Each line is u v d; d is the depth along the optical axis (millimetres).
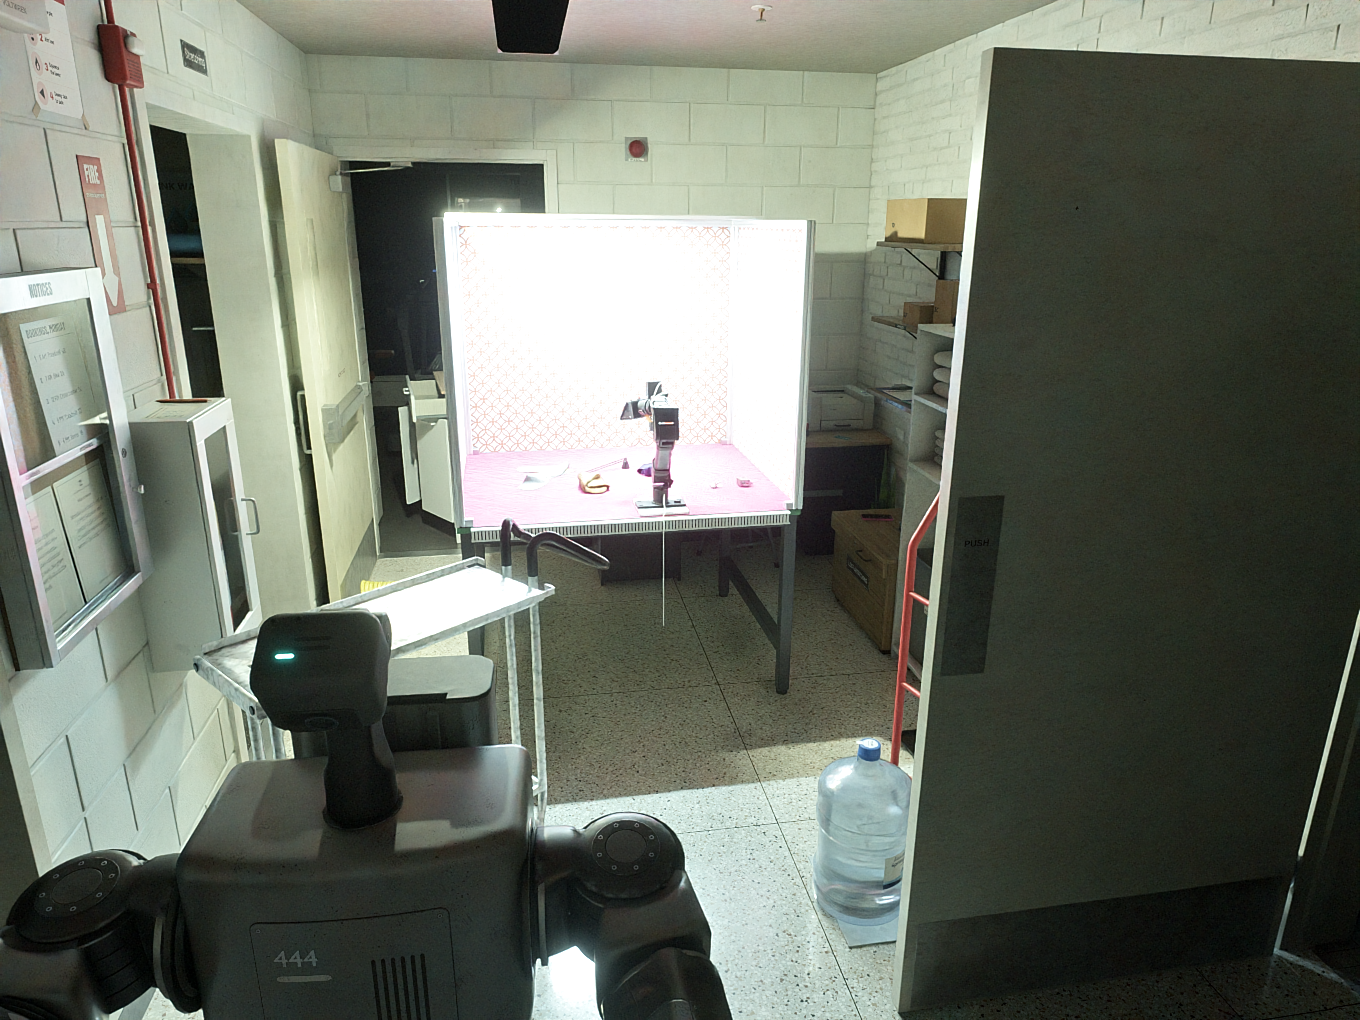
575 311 4108
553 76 4543
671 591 4683
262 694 652
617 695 3655
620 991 729
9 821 1694
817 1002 2225
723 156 4797
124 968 763
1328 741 2212
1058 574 1895
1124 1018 2186
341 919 744
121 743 2127
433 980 777
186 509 2216
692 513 3368
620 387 4251
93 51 2144
